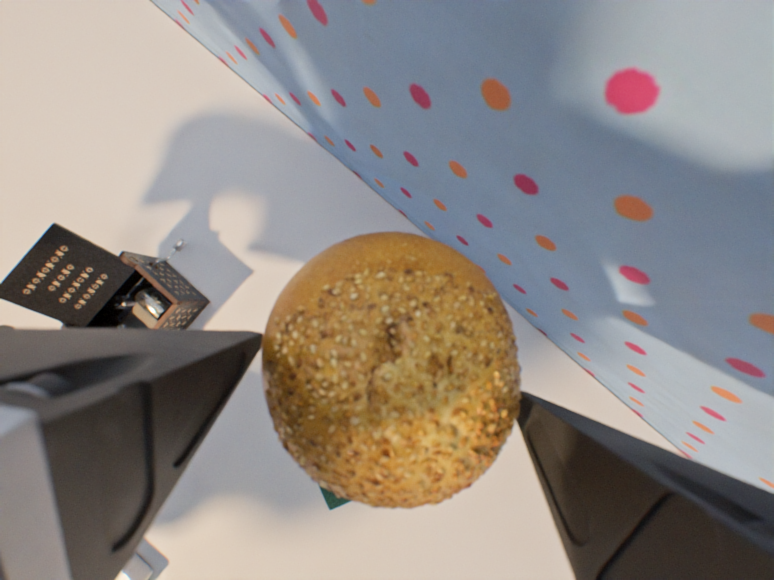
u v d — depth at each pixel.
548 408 0.083
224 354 0.068
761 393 0.110
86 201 0.255
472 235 0.181
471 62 0.082
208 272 0.252
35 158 0.257
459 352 0.071
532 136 0.088
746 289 0.079
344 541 0.246
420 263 0.077
